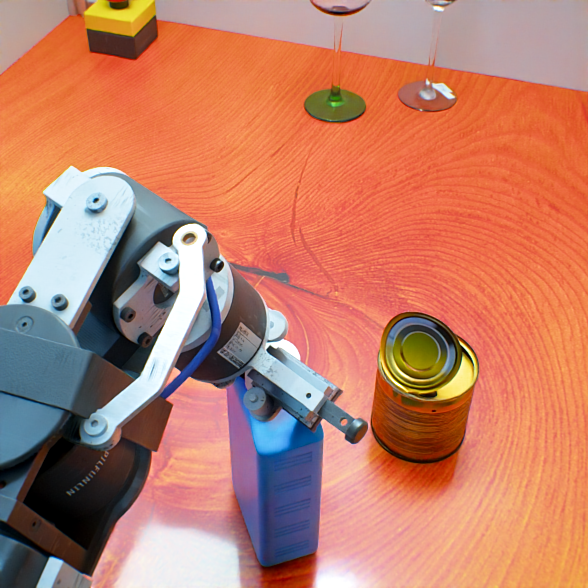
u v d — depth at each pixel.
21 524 0.286
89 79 1.101
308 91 1.086
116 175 0.368
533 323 0.796
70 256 0.329
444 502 0.658
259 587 0.606
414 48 1.128
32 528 0.292
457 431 0.672
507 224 0.900
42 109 1.049
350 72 1.121
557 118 1.048
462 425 0.673
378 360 0.660
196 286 0.325
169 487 0.664
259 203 0.921
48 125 1.024
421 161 0.980
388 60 1.145
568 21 1.043
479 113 1.054
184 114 1.045
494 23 1.073
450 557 0.625
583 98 1.082
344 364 0.757
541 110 1.060
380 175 0.960
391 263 0.854
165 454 0.687
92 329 0.375
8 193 0.928
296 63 1.137
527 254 0.866
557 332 0.788
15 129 1.017
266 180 0.950
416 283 0.834
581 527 0.644
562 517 0.649
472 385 0.643
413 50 1.130
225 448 0.691
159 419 0.357
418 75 1.118
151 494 0.660
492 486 0.669
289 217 0.904
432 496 0.661
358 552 0.627
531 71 1.098
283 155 0.985
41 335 0.308
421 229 0.893
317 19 1.144
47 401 0.291
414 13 1.097
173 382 0.389
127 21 1.102
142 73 1.114
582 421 0.715
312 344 0.774
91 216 0.337
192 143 1.000
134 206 0.339
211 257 0.369
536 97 1.082
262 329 0.435
